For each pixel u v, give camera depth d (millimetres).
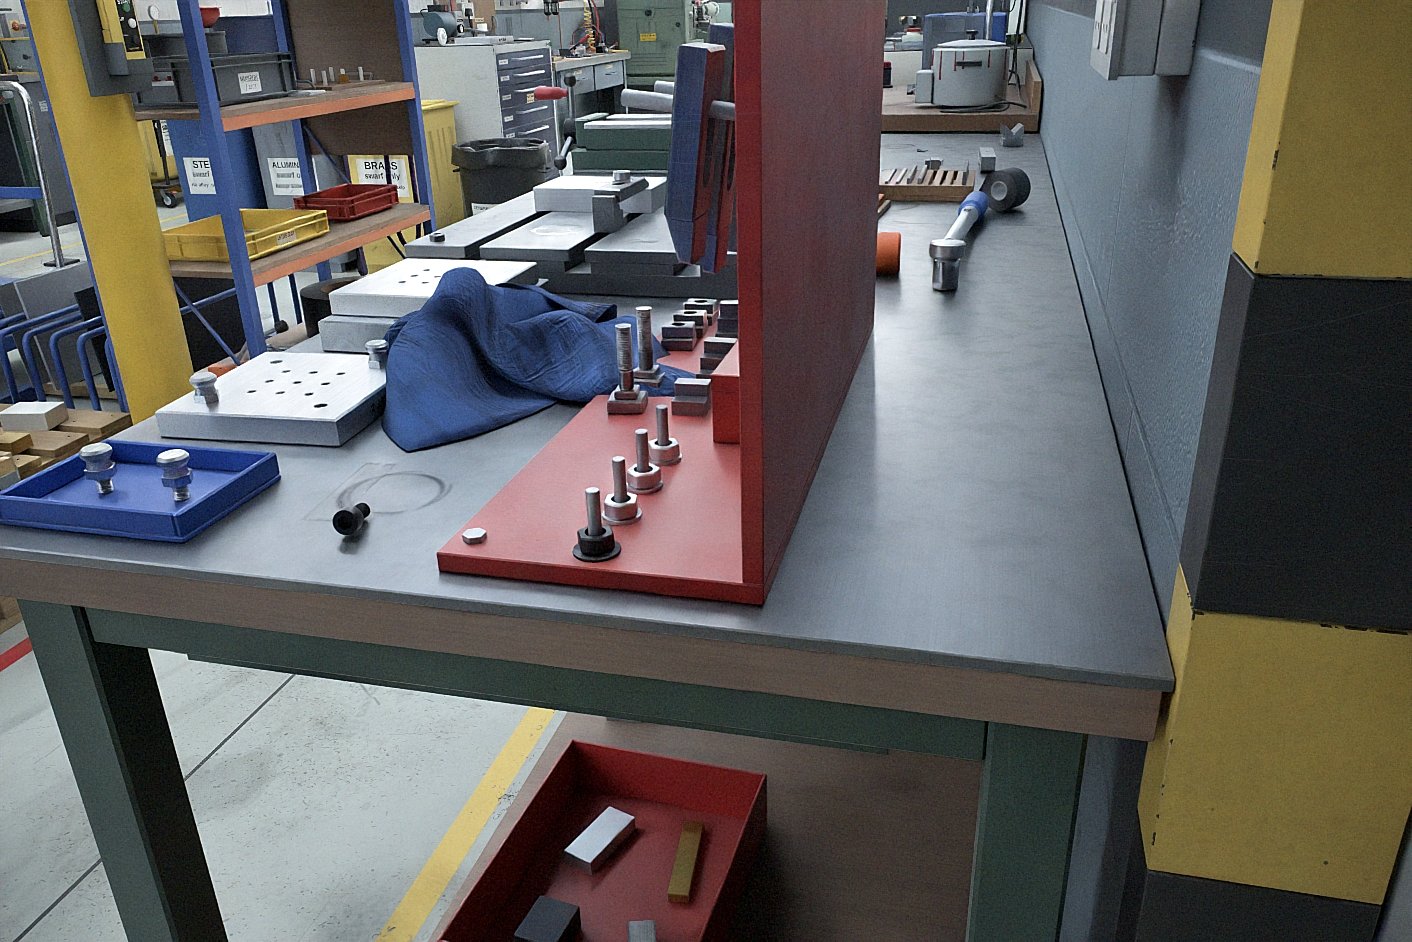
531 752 1816
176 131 5105
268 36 8189
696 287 1160
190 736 1883
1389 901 515
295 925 1485
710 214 568
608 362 858
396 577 608
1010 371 910
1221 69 516
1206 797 511
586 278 1188
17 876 1585
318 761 1810
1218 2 535
